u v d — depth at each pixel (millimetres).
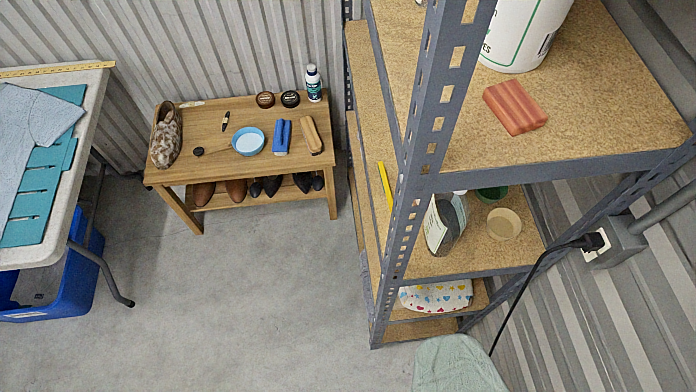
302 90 1615
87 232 1440
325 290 1710
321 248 1806
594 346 725
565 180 791
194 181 1471
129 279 1750
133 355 1593
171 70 1507
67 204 1102
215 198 1751
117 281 1746
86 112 1259
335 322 1642
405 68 520
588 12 569
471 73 305
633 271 608
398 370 1548
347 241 1821
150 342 1616
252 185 1746
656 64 536
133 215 1908
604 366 704
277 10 1326
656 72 533
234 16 1327
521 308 1008
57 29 1300
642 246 571
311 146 1419
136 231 1865
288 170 1443
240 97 1602
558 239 768
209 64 1503
